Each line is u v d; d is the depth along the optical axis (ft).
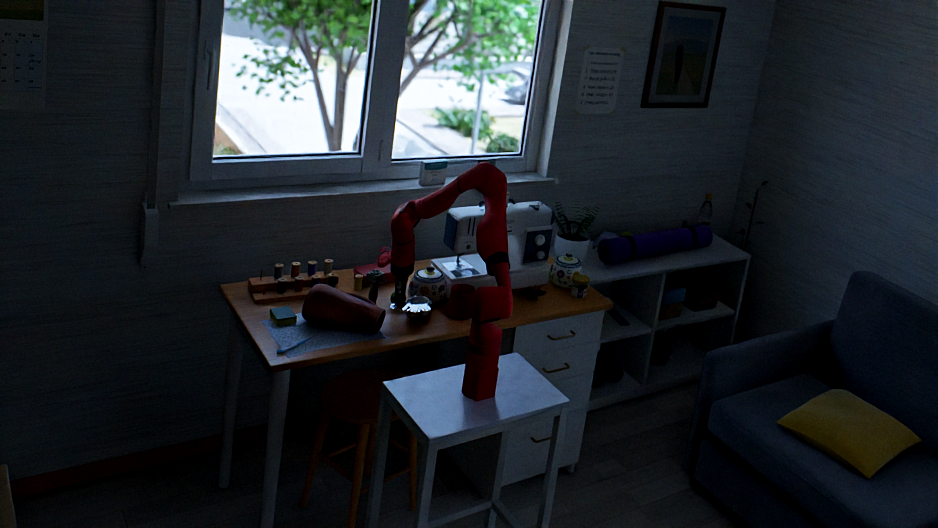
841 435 10.175
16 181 8.549
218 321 10.179
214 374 10.319
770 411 10.994
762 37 14.695
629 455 11.972
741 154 15.158
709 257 13.648
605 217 13.557
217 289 10.071
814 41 14.062
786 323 14.516
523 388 8.717
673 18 13.272
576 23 12.229
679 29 13.409
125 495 9.609
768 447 10.352
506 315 8.276
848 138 13.561
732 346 11.352
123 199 9.194
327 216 10.676
